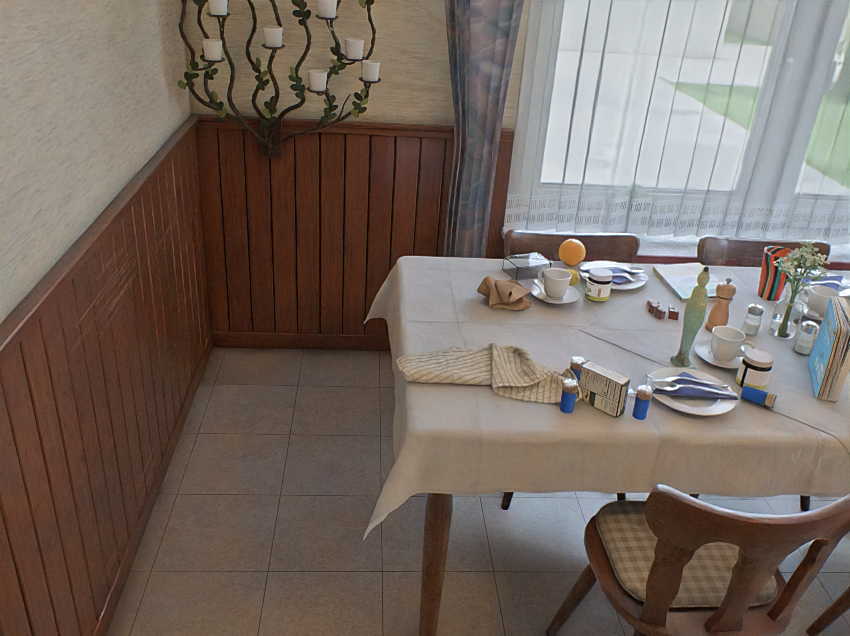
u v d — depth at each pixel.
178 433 2.731
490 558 2.324
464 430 1.621
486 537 2.402
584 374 1.717
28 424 1.502
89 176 1.844
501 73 2.685
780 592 1.666
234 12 2.727
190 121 2.777
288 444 2.757
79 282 1.752
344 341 3.347
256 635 2.027
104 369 1.937
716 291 2.053
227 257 3.139
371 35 2.789
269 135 2.830
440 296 2.187
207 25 2.742
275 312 3.270
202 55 2.603
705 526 1.373
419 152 2.990
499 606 2.163
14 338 1.381
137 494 2.260
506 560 2.320
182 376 2.789
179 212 2.676
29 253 1.525
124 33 2.076
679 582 1.478
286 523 2.403
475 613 2.136
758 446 1.666
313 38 2.782
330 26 2.586
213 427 2.819
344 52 2.811
